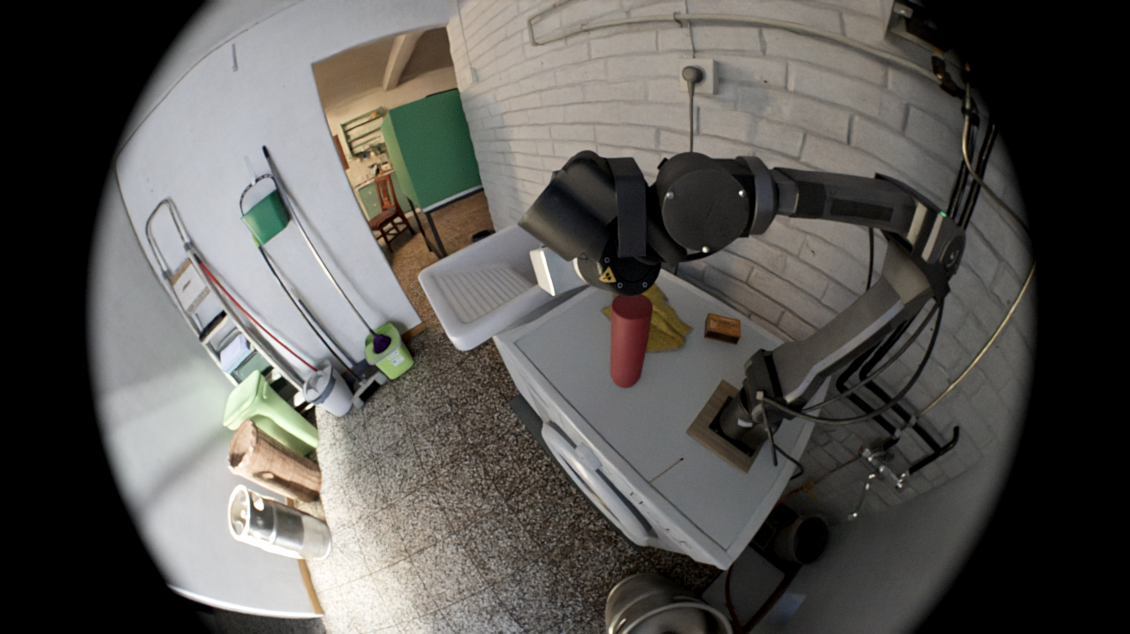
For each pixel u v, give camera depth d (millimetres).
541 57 682
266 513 490
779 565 573
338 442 1268
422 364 1696
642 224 163
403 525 934
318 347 1395
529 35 607
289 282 1090
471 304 698
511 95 940
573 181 154
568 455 552
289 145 735
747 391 318
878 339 157
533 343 577
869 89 128
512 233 929
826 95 213
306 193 950
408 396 1514
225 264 705
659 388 462
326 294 1306
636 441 399
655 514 352
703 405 422
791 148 345
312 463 1075
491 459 1202
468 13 721
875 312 154
